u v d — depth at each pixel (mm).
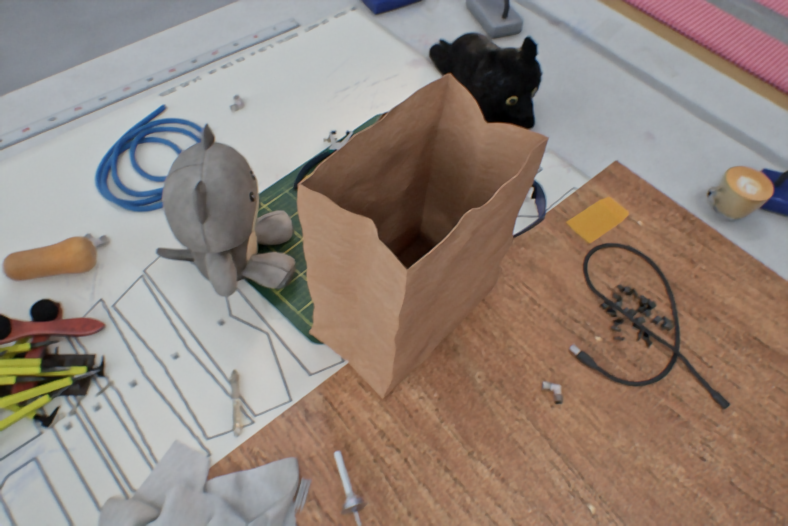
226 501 792
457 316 908
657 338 966
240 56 1332
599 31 1458
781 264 1081
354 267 732
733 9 1153
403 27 1425
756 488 850
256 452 841
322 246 726
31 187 1090
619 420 896
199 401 879
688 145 1245
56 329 897
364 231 669
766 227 1129
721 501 837
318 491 816
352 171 737
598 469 853
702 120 1292
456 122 813
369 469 836
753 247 1100
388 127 748
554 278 1036
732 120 1297
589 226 1104
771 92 1358
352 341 897
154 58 1312
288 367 917
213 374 904
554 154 1209
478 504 817
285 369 915
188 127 1198
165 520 756
